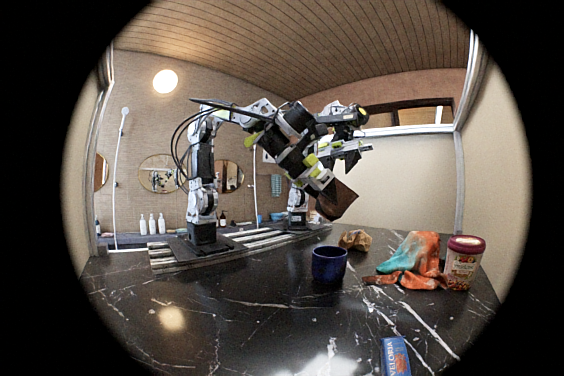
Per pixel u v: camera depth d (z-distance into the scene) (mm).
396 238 715
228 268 431
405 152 852
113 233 965
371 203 991
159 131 1394
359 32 1158
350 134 525
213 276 373
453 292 229
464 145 557
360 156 472
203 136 492
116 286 191
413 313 216
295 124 351
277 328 222
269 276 410
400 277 336
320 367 139
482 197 356
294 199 820
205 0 671
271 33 1264
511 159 158
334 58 1654
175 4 577
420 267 347
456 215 629
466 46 699
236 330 204
